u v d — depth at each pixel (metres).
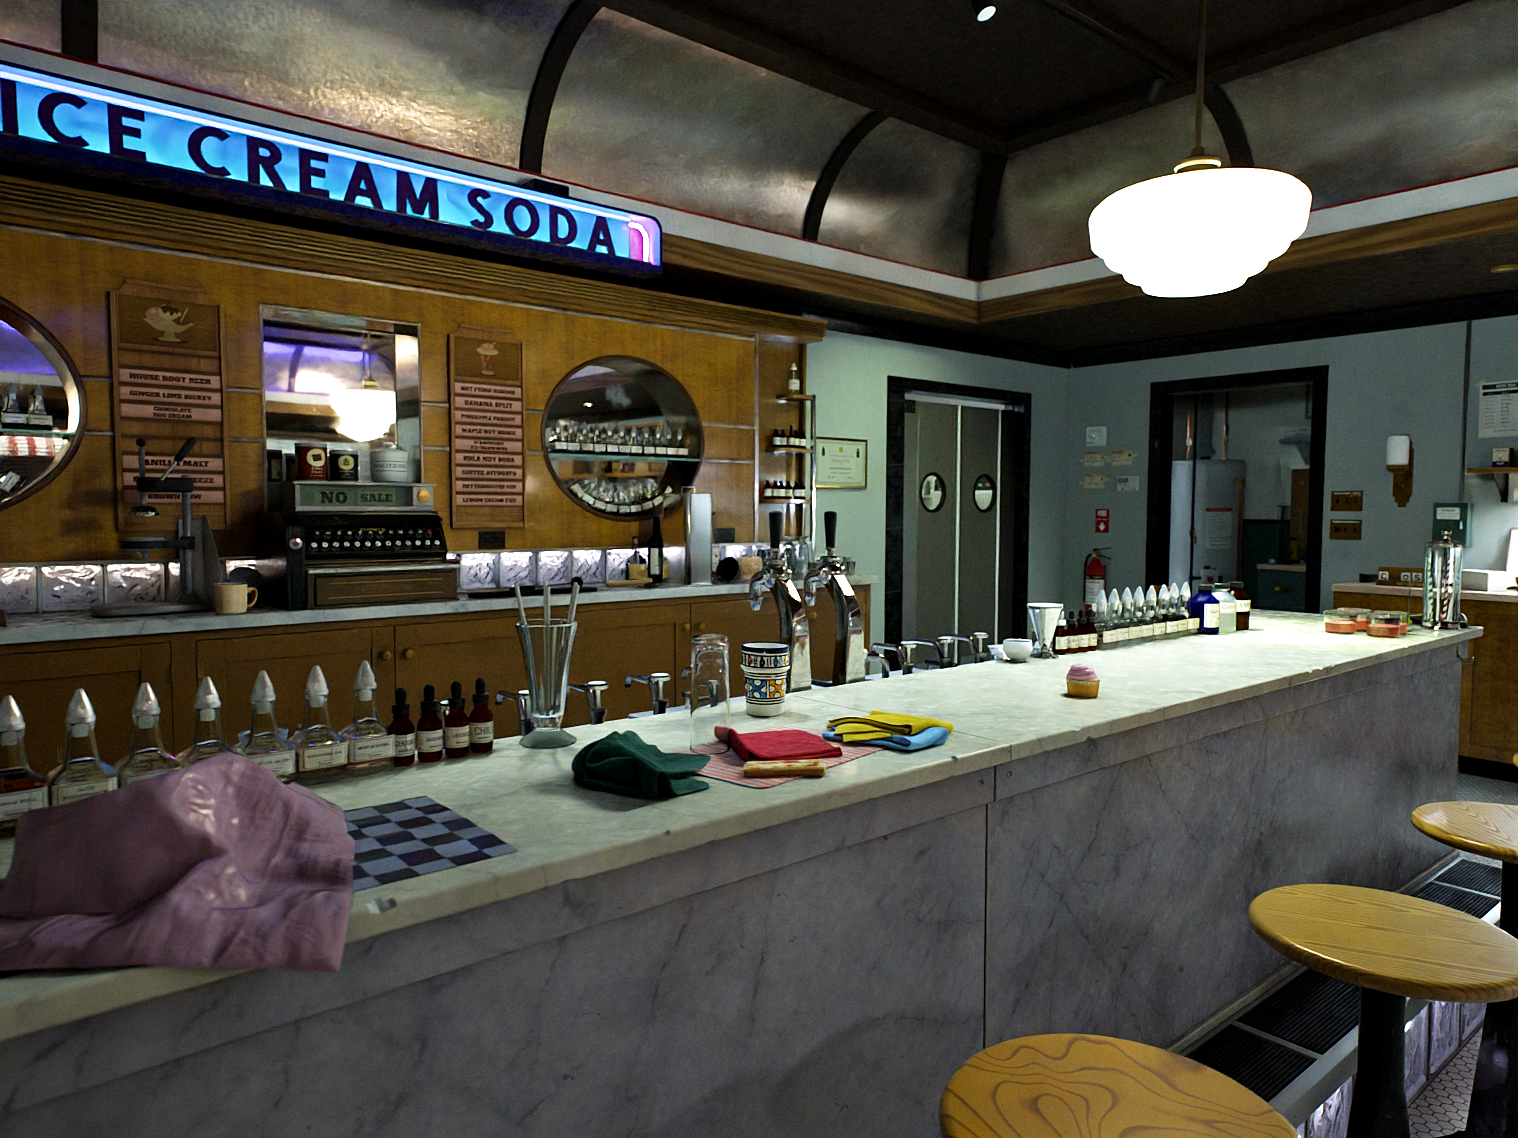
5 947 0.778
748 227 4.606
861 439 5.598
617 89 3.996
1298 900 1.565
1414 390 5.358
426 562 3.569
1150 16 3.722
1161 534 6.493
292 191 3.214
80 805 0.887
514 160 3.920
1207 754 1.973
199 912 0.814
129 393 3.220
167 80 3.166
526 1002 1.020
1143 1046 1.139
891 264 5.241
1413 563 5.388
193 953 0.781
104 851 0.866
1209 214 2.135
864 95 4.269
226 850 0.893
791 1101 1.272
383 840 1.040
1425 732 2.813
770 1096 1.248
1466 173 4.010
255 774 1.018
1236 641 2.629
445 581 3.514
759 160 4.570
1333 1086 1.890
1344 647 2.528
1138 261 2.301
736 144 4.448
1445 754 2.936
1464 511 5.140
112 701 2.908
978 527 6.440
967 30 3.824
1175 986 1.926
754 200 4.677
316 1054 0.888
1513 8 3.594
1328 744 2.368
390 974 0.916
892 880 1.379
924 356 5.944
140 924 0.788
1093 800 1.708
